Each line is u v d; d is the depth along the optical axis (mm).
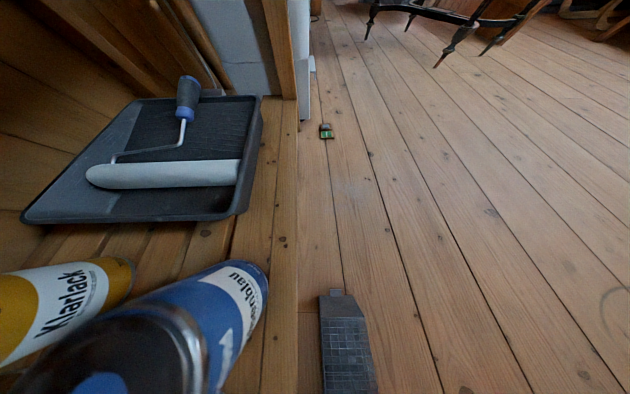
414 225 332
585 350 230
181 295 95
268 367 142
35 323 114
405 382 219
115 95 299
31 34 209
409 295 270
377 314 258
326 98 592
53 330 123
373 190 380
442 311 258
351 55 784
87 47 250
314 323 255
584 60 691
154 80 378
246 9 234
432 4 1144
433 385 217
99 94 276
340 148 456
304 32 266
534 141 449
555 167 400
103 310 153
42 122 214
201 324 82
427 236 320
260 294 148
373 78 660
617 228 318
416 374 223
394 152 441
